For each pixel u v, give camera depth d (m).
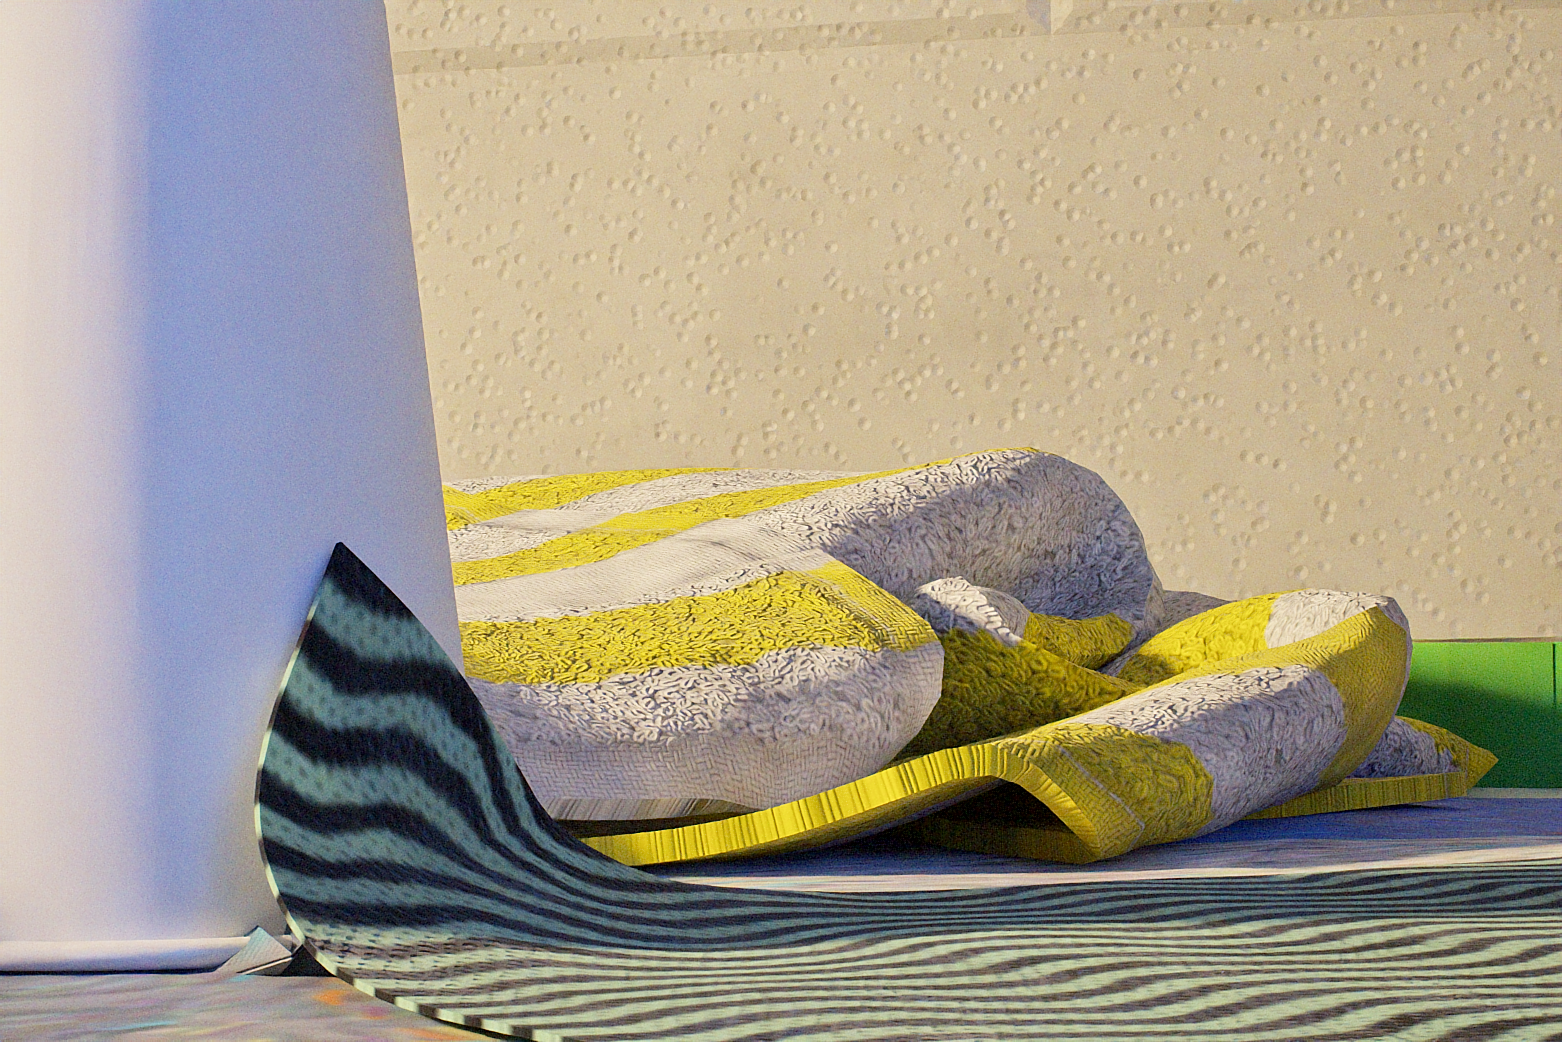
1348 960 0.301
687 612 0.479
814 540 0.523
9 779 0.319
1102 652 0.540
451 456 0.862
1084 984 0.284
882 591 0.489
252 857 0.321
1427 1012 0.262
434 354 0.864
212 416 0.324
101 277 0.324
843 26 0.837
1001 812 0.472
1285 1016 0.261
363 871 0.312
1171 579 0.811
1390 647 0.486
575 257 0.854
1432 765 0.582
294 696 0.319
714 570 0.498
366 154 0.340
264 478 0.326
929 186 0.829
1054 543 0.562
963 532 0.542
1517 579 0.789
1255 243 0.807
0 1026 0.276
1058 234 0.820
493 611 0.481
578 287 0.854
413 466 0.341
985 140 0.826
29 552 0.321
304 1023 0.277
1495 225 0.792
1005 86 0.825
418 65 0.868
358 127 0.339
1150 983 0.285
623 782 0.434
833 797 0.420
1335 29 0.804
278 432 0.327
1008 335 0.823
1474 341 0.793
